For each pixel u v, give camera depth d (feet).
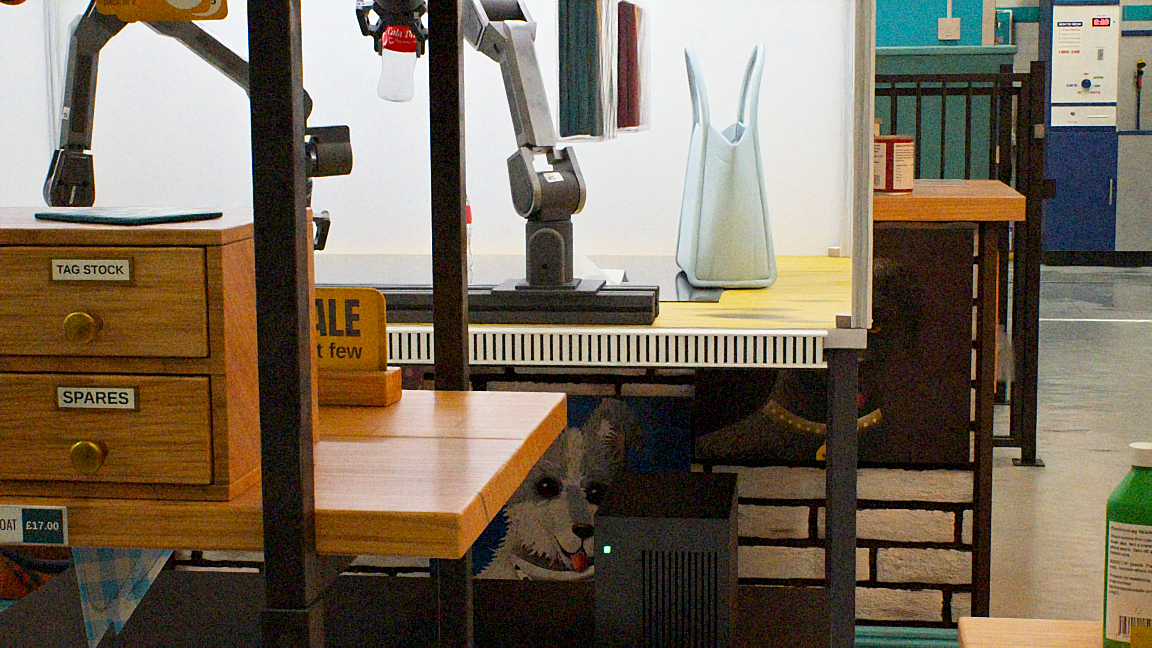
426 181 11.078
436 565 11.643
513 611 10.503
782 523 11.356
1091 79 36.393
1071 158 36.591
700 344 7.626
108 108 11.283
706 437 11.275
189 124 11.228
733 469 11.356
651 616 9.152
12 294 3.591
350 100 11.076
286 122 3.345
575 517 11.465
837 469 7.750
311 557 3.494
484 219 11.061
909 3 24.520
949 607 11.281
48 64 11.229
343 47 11.039
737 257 9.048
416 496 3.627
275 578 3.463
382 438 4.227
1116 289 32.872
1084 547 14.752
